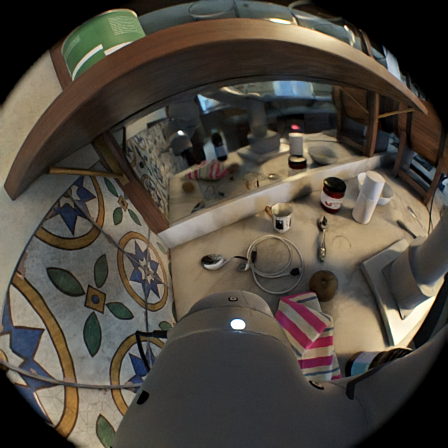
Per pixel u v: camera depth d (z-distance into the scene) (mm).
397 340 93
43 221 87
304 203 392
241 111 230
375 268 201
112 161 222
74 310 96
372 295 187
